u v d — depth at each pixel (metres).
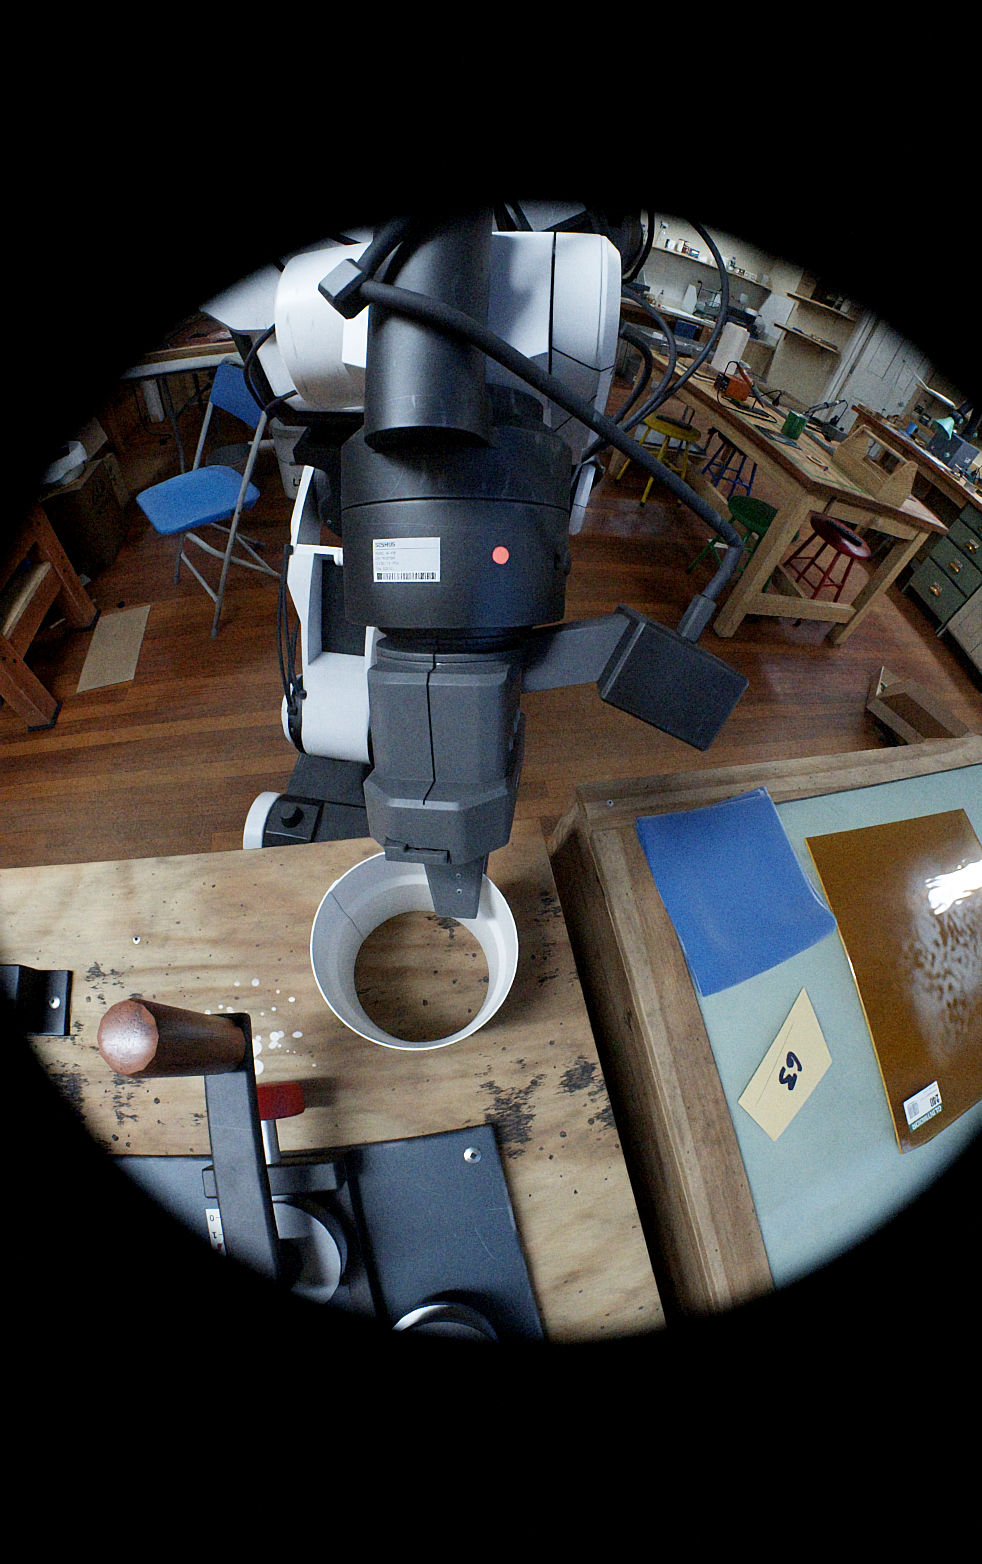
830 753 1.729
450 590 0.147
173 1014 0.127
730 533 0.157
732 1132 0.278
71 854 1.014
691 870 0.376
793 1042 0.318
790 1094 0.296
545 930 0.318
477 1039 0.273
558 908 0.328
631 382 4.181
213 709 1.339
